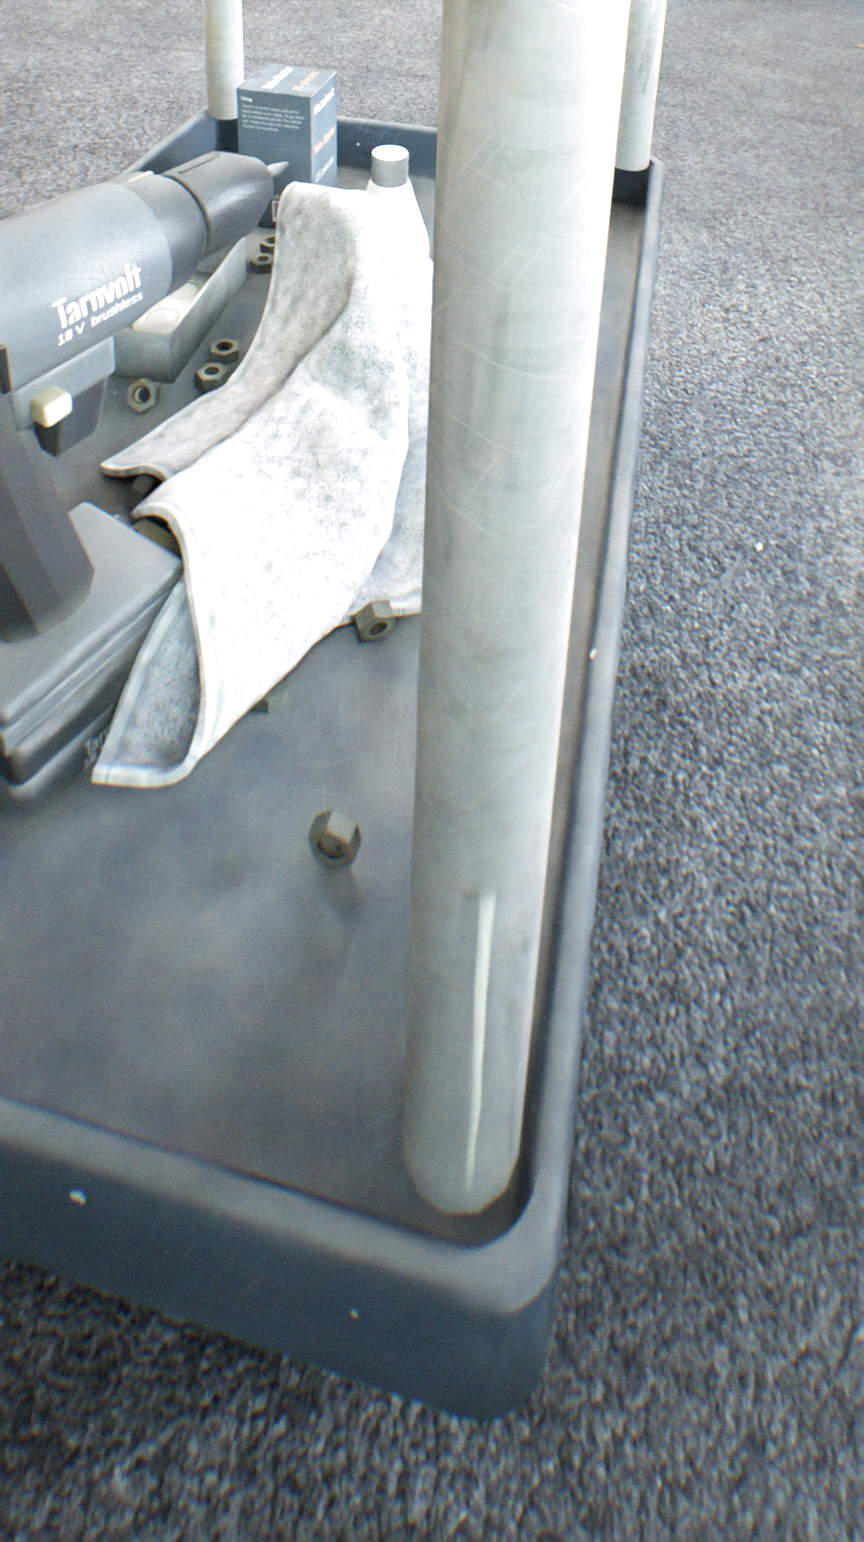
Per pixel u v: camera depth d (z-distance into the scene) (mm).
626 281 808
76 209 403
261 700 456
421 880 244
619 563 485
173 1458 358
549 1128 293
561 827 416
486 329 187
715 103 1575
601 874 540
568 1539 345
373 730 453
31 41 1716
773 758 603
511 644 211
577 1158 435
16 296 365
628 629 682
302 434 576
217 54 931
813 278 1108
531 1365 278
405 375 612
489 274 184
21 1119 290
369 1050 347
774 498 800
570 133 175
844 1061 470
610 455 620
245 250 829
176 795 423
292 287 682
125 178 434
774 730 619
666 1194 426
